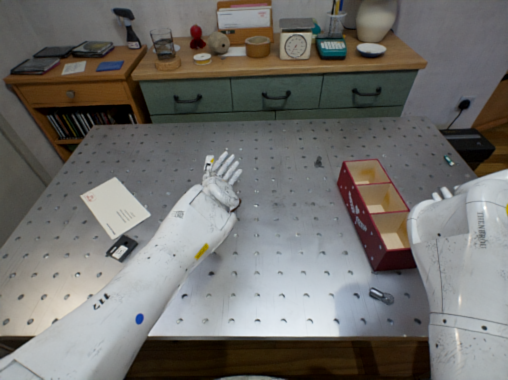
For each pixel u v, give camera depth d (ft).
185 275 1.235
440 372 0.792
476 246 0.812
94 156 3.008
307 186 2.558
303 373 3.442
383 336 1.647
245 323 1.726
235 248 2.115
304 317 1.739
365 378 3.382
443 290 0.872
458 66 4.608
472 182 1.052
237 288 1.889
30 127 4.052
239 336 1.680
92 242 2.204
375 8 3.381
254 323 1.724
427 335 1.641
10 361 0.808
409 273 1.920
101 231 2.278
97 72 3.529
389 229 2.106
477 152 4.732
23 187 3.899
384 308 1.760
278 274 1.992
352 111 3.712
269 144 3.040
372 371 3.430
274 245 2.121
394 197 2.129
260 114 3.737
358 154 2.859
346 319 1.721
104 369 0.857
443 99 5.045
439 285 0.890
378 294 1.772
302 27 3.104
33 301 1.878
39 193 4.184
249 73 3.289
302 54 3.328
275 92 3.505
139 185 2.653
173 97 3.535
